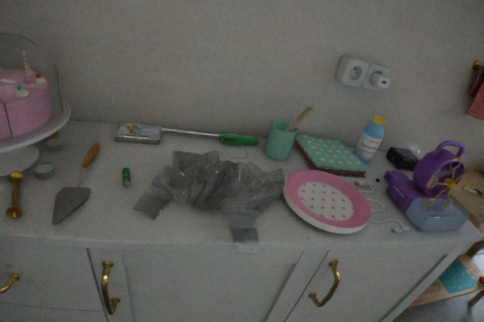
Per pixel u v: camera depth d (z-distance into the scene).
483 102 0.779
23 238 0.370
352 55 0.705
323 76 0.729
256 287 0.570
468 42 0.720
